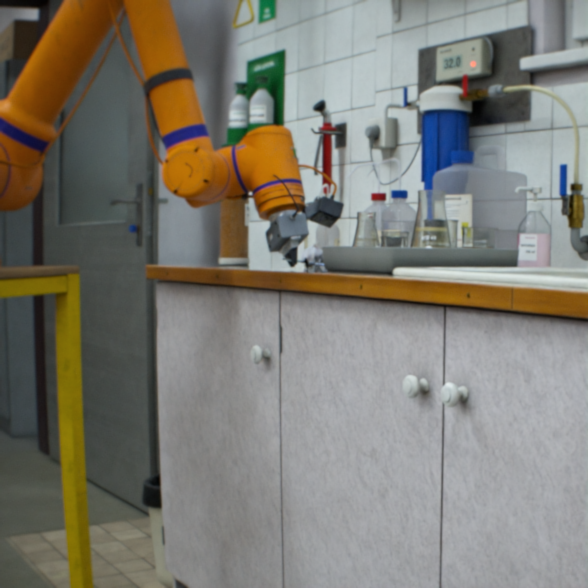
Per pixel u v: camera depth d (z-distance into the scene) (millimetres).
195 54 3593
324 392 1780
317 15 2872
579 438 1287
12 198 2000
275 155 1925
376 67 2651
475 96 2207
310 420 1828
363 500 1708
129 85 3223
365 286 1609
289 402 1885
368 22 2664
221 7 3399
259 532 2035
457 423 1486
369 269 1783
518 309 1325
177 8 3711
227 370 2090
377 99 2659
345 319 1706
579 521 1298
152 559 2898
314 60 2902
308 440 1840
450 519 1518
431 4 2438
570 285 1339
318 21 2869
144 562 2868
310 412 1826
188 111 1809
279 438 1929
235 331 2045
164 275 2274
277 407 1925
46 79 1930
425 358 1535
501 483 1417
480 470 1452
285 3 3018
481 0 2286
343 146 2803
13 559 2829
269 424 1958
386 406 1629
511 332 1374
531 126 2196
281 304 1880
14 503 3448
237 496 2103
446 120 2268
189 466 2297
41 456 4228
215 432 2164
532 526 1372
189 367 2249
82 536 2041
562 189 2033
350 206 2805
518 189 1950
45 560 2838
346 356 1713
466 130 2308
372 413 1663
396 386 1602
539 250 1965
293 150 1960
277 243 1938
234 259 2278
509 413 1391
